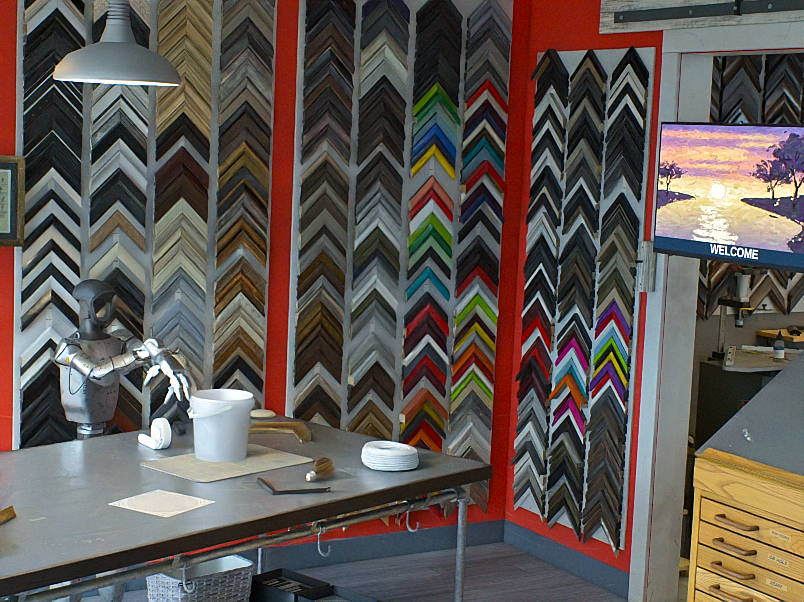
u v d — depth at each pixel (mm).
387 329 6098
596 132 5885
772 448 3871
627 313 5741
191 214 5577
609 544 5926
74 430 5433
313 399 5953
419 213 6112
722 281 7029
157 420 4381
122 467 4134
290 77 5758
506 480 6561
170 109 5487
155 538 3439
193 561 3571
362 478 4124
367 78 5900
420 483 4115
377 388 6103
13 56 5186
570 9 6069
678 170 5210
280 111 5754
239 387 5779
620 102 5761
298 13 5742
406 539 6312
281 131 5767
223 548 3653
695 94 5536
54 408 5383
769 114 7061
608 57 5839
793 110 7141
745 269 6542
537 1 6271
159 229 5517
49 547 3331
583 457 6025
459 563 4398
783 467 3780
